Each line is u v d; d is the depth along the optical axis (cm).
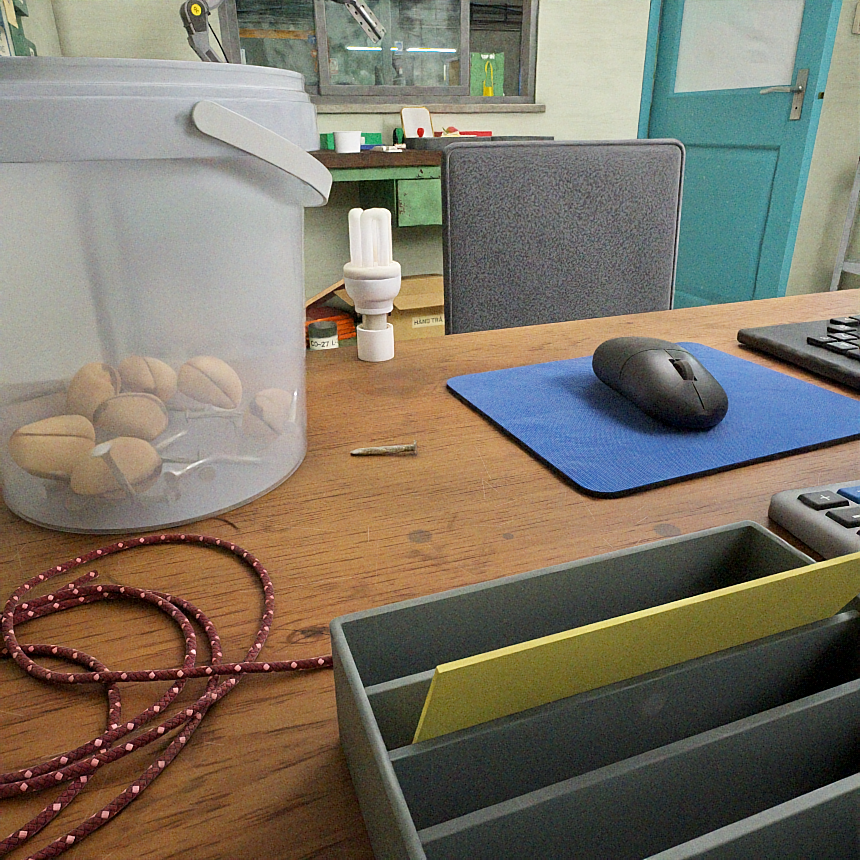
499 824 14.4
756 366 51.6
